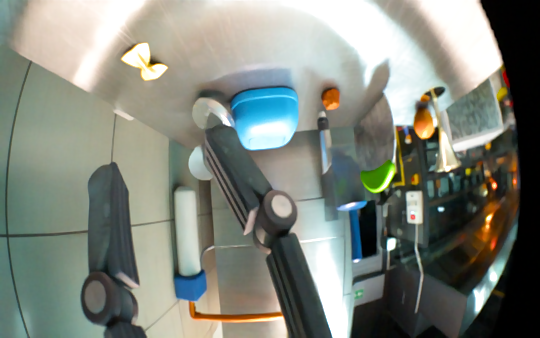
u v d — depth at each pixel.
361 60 0.133
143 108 0.201
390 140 0.181
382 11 0.072
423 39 0.070
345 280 0.414
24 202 0.092
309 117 0.276
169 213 0.443
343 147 0.445
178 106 0.215
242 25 0.111
